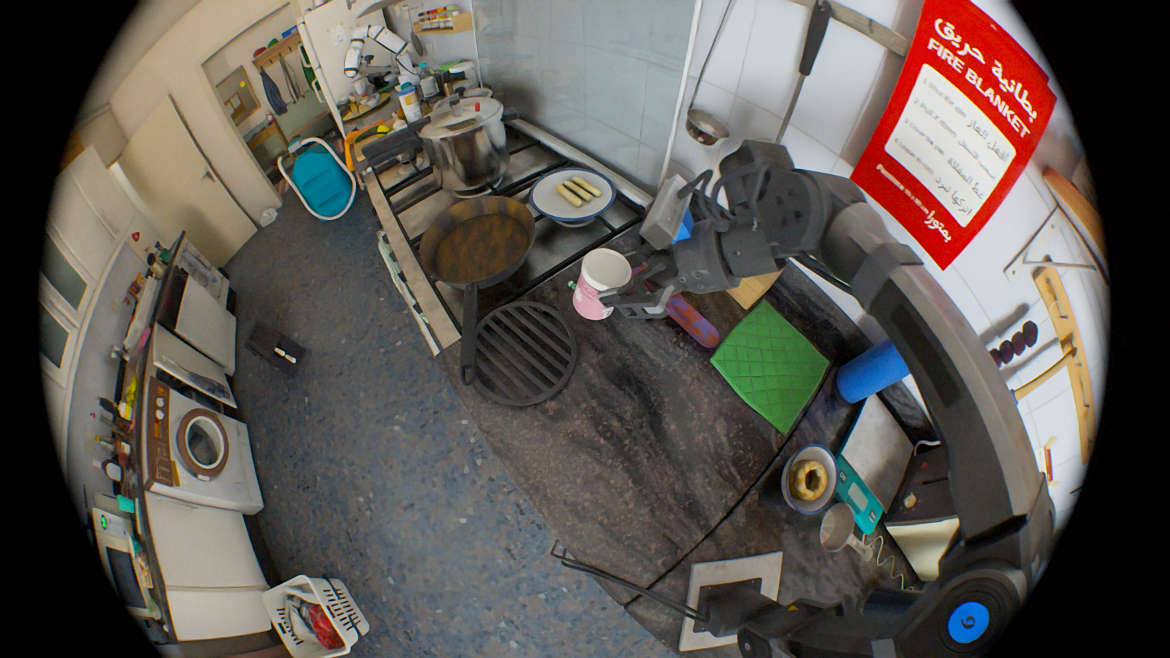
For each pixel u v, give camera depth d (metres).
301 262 1.890
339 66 1.344
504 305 0.524
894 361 0.293
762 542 0.324
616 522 0.364
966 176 0.121
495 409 0.452
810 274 0.478
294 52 1.907
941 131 0.126
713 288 0.289
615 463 0.407
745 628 0.179
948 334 0.070
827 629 0.099
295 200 2.422
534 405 0.454
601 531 0.358
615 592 0.309
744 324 0.505
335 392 1.360
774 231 0.195
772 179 0.184
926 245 0.215
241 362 1.435
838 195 0.142
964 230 0.151
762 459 0.392
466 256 0.609
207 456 0.823
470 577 0.943
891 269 0.104
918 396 0.331
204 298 1.214
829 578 0.262
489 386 0.471
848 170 0.311
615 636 0.797
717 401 0.445
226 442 0.855
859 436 0.361
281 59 1.803
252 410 1.260
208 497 0.573
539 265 0.652
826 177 0.151
